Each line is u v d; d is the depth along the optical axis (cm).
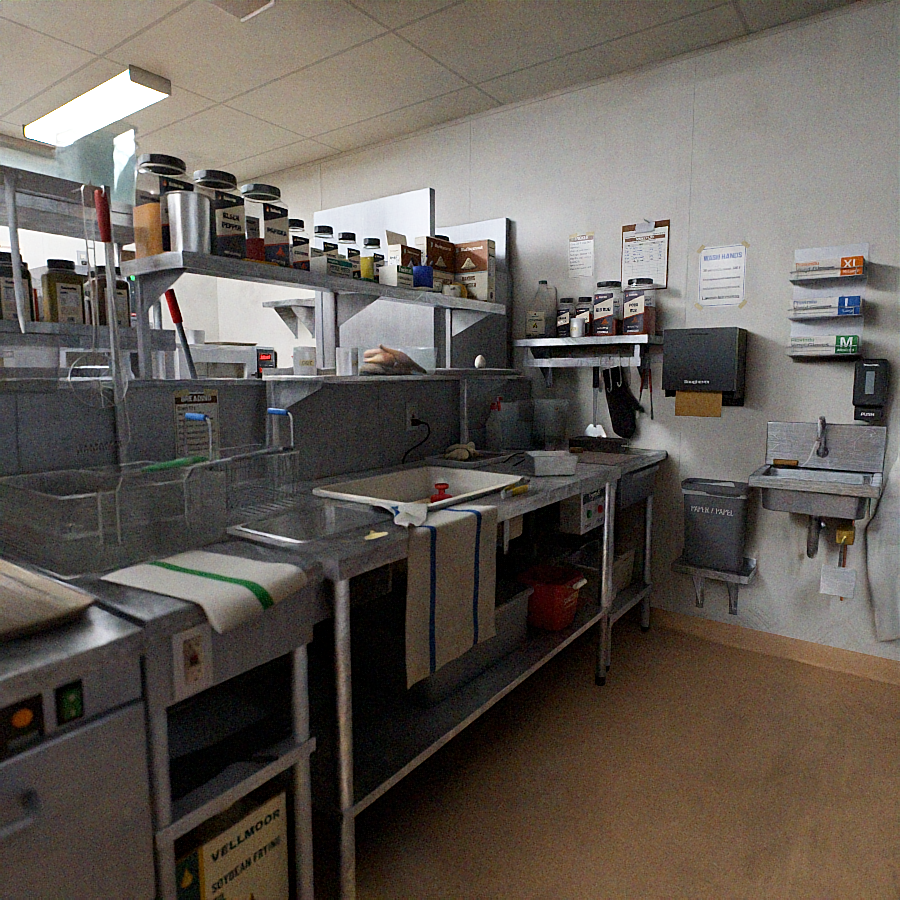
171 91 306.3
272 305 426.3
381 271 221.6
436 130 361.0
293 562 121.7
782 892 152.8
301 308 426.6
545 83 309.2
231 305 488.4
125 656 85.8
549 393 334.5
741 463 281.7
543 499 193.2
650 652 284.0
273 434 196.7
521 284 338.2
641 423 306.7
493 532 169.9
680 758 205.9
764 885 154.8
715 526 274.8
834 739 216.6
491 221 338.5
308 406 213.9
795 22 253.7
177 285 470.1
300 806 126.6
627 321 289.0
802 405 265.4
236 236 174.9
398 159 379.1
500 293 330.3
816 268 246.8
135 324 399.2
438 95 322.6
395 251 242.4
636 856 164.1
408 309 293.4
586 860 162.8
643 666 270.4
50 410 149.2
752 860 162.8
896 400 246.2
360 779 143.7
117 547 131.2
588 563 291.9
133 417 165.4
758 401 275.2
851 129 246.5
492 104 333.4
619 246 304.9
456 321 277.9
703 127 277.9
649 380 296.9
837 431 255.7
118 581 109.2
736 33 263.7
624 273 304.1
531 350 315.7
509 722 227.1
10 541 124.9
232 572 113.7
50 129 348.3
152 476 154.4
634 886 154.5
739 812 180.6
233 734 127.0
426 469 233.8
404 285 221.3
